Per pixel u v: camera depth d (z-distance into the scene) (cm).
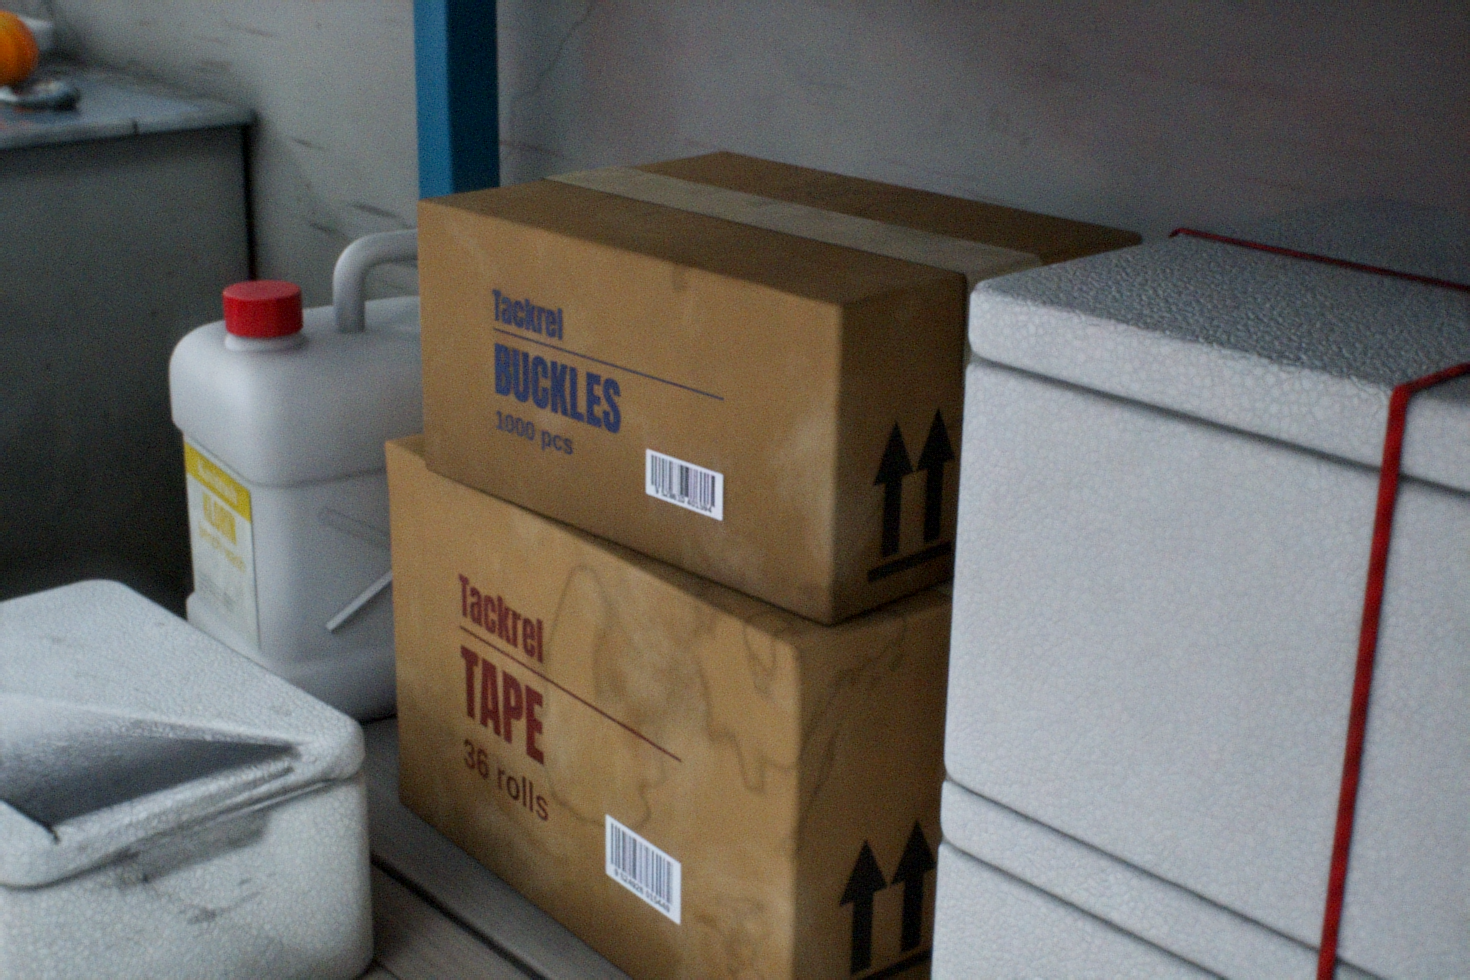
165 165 165.3
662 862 90.7
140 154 163.7
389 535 116.5
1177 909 67.8
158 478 172.2
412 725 107.6
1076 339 65.7
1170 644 65.6
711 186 98.8
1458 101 89.7
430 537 102.1
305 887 90.9
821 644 81.2
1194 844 66.7
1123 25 102.2
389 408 113.8
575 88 136.3
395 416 114.1
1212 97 99.0
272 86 165.7
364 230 159.6
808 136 120.7
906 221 92.4
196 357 117.3
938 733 86.8
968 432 70.2
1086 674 68.4
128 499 170.9
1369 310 66.6
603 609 90.8
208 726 91.3
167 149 165.1
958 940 75.6
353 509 114.8
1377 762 61.0
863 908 86.8
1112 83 103.4
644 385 86.6
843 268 83.7
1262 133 97.3
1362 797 61.6
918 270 83.6
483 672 100.1
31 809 83.9
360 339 117.2
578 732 94.3
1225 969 66.8
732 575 85.5
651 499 88.0
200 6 171.7
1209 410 62.7
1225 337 63.2
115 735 90.3
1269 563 62.3
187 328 170.3
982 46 109.2
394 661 118.6
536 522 93.7
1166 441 64.1
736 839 86.1
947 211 94.6
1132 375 64.5
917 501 84.4
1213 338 63.0
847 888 85.8
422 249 95.5
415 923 99.2
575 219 91.5
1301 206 96.6
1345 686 61.2
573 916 98.0
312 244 165.9
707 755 86.6
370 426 113.5
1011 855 72.7
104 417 167.6
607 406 88.5
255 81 167.5
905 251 86.5
